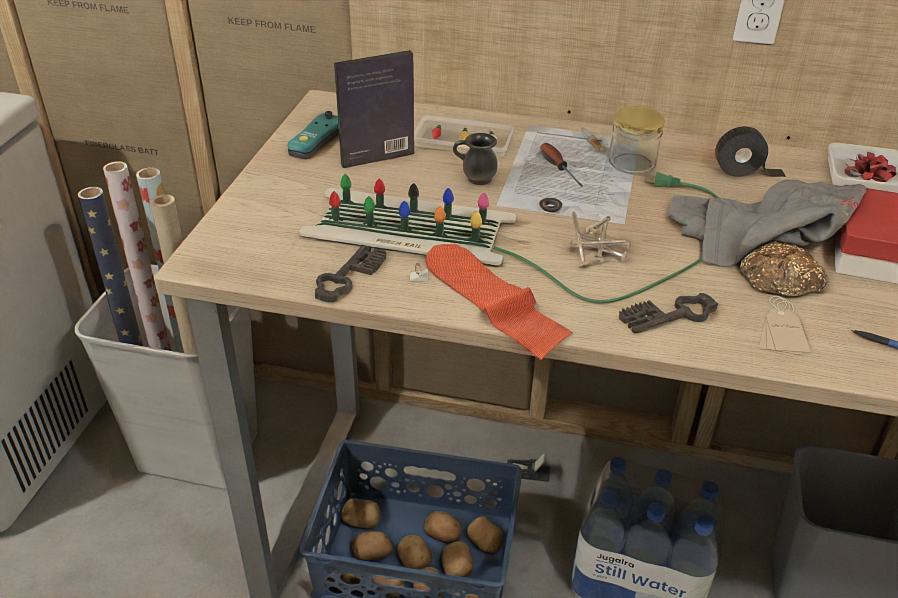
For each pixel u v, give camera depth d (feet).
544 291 4.224
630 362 3.892
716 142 5.408
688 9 5.078
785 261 4.220
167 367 6.042
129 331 6.208
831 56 5.050
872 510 6.156
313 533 6.034
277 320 7.476
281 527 6.655
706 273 4.353
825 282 4.231
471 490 6.639
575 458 7.225
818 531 5.474
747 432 7.013
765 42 5.070
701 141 5.415
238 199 4.831
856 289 4.266
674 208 4.719
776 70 5.170
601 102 5.542
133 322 6.201
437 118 5.472
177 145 6.606
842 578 5.748
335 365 7.162
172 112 6.437
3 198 5.876
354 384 7.250
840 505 6.198
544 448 7.306
